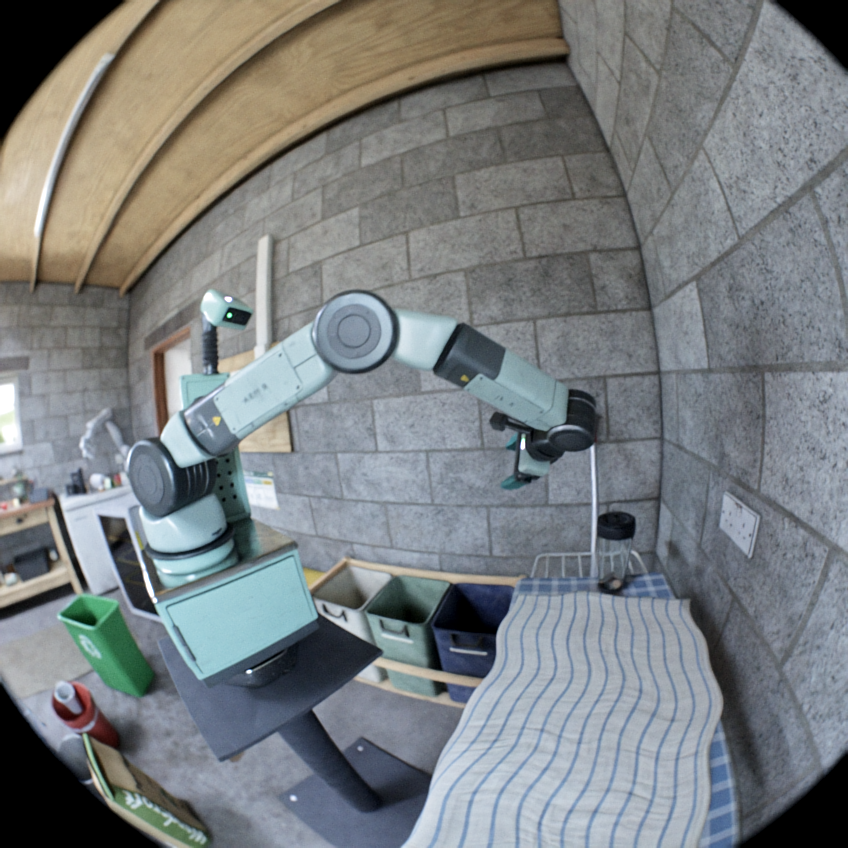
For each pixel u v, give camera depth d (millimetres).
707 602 504
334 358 339
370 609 1041
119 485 1787
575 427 409
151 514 317
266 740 685
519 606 604
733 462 478
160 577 287
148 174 986
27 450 1041
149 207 1280
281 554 423
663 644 386
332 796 476
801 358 257
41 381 1237
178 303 1790
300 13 403
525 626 536
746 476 425
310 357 342
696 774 113
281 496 1527
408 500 1275
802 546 233
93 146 470
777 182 194
